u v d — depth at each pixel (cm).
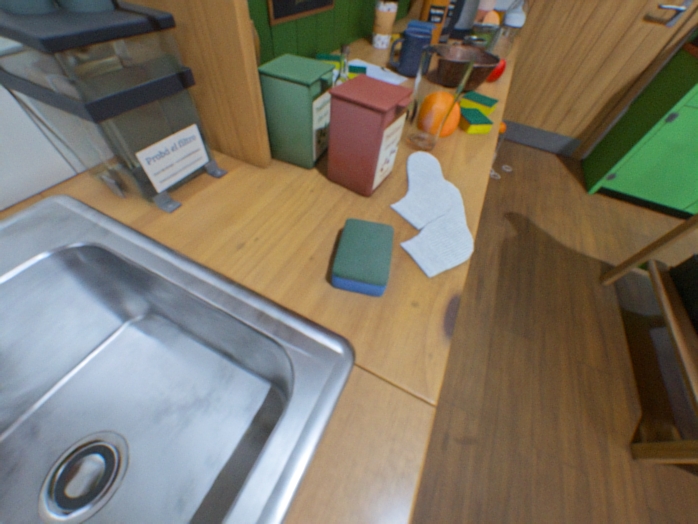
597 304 142.3
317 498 20.1
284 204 40.5
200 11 31.5
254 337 29.2
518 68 216.1
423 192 44.2
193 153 39.6
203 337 41.3
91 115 27.0
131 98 29.5
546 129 235.3
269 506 19.3
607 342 128.7
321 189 43.5
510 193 200.4
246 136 42.1
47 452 33.2
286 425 22.6
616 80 196.7
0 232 32.8
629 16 174.8
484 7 119.8
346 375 25.4
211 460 33.9
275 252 34.5
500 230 173.4
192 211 38.0
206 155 41.8
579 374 117.7
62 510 30.2
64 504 30.4
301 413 23.2
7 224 33.6
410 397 25.0
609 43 186.3
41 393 36.3
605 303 143.2
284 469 20.8
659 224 190.7
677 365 124.0
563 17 187.5
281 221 38.2
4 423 33.7
